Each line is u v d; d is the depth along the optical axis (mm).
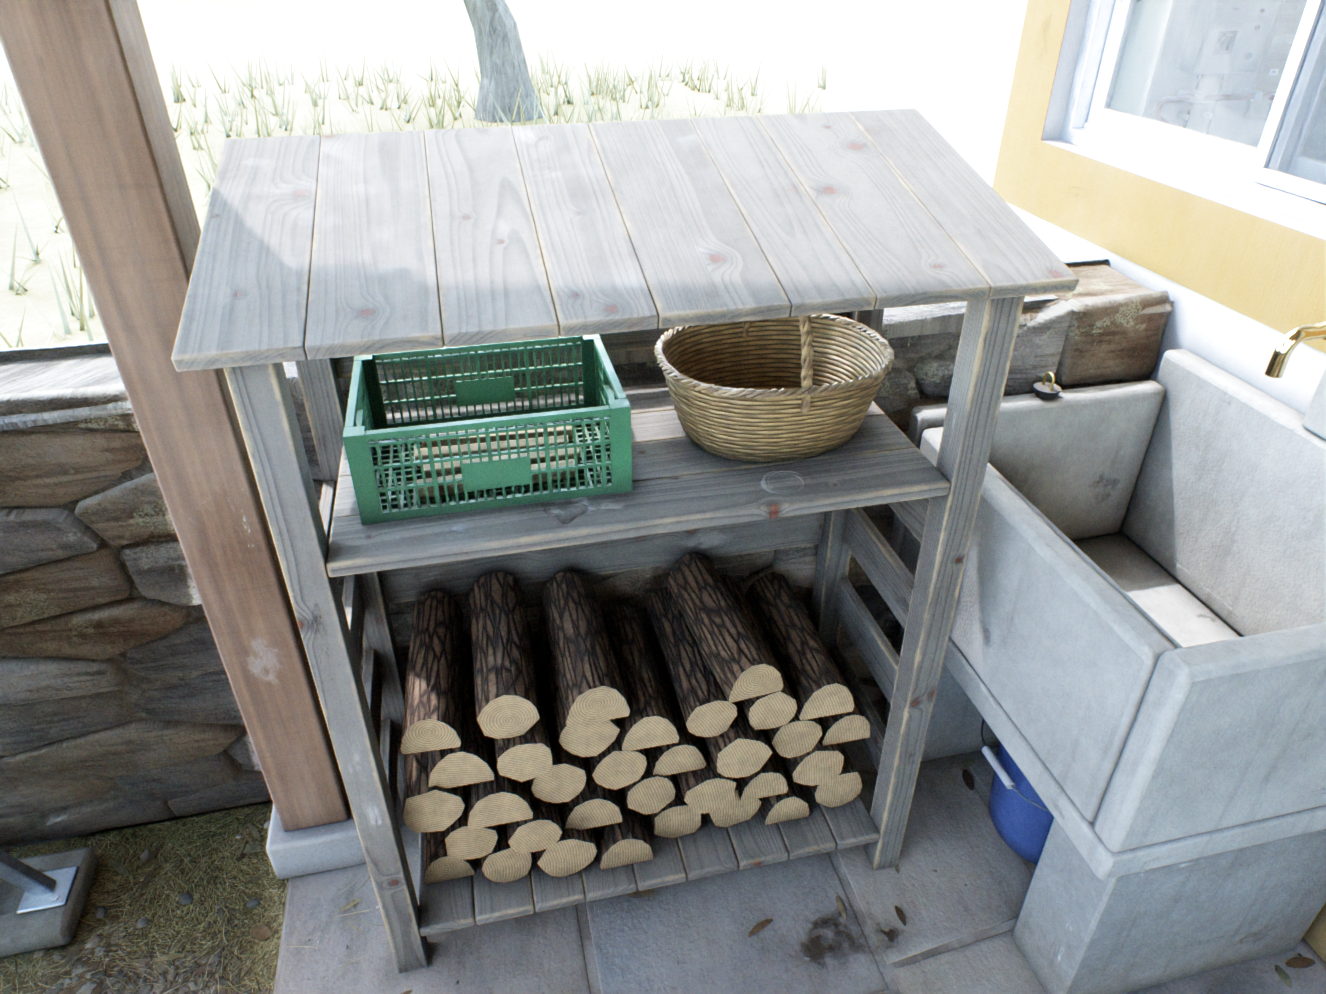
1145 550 1814
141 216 1088
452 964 1579
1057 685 1301
